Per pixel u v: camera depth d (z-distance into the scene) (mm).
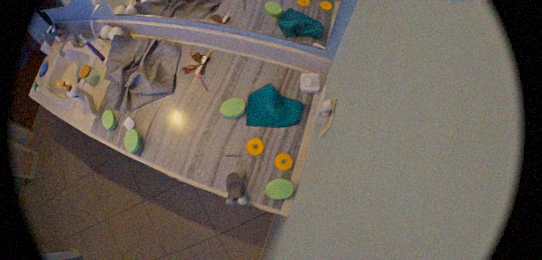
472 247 52
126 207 1581
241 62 923
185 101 882
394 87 196
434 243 80
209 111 869
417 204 110
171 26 870
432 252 78
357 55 402
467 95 84
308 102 874
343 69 531
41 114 1829
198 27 862
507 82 52
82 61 1099
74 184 1619
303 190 626
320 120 530
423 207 102
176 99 885
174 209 1586
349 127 337
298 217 549
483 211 55
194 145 835
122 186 1627
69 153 1700
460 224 67
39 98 923
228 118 861
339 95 500
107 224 1534
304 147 829
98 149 1711
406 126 155
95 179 1638
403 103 169
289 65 917
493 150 58
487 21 63
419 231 97
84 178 1637
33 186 1587
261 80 900
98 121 868
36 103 1876
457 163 84
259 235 1537
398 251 109
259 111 863
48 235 1444
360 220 187
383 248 128
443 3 111
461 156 82
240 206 1595
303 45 797
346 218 225
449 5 102
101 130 856
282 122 851
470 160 74
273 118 856
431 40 131
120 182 1636
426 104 130
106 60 942
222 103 877
